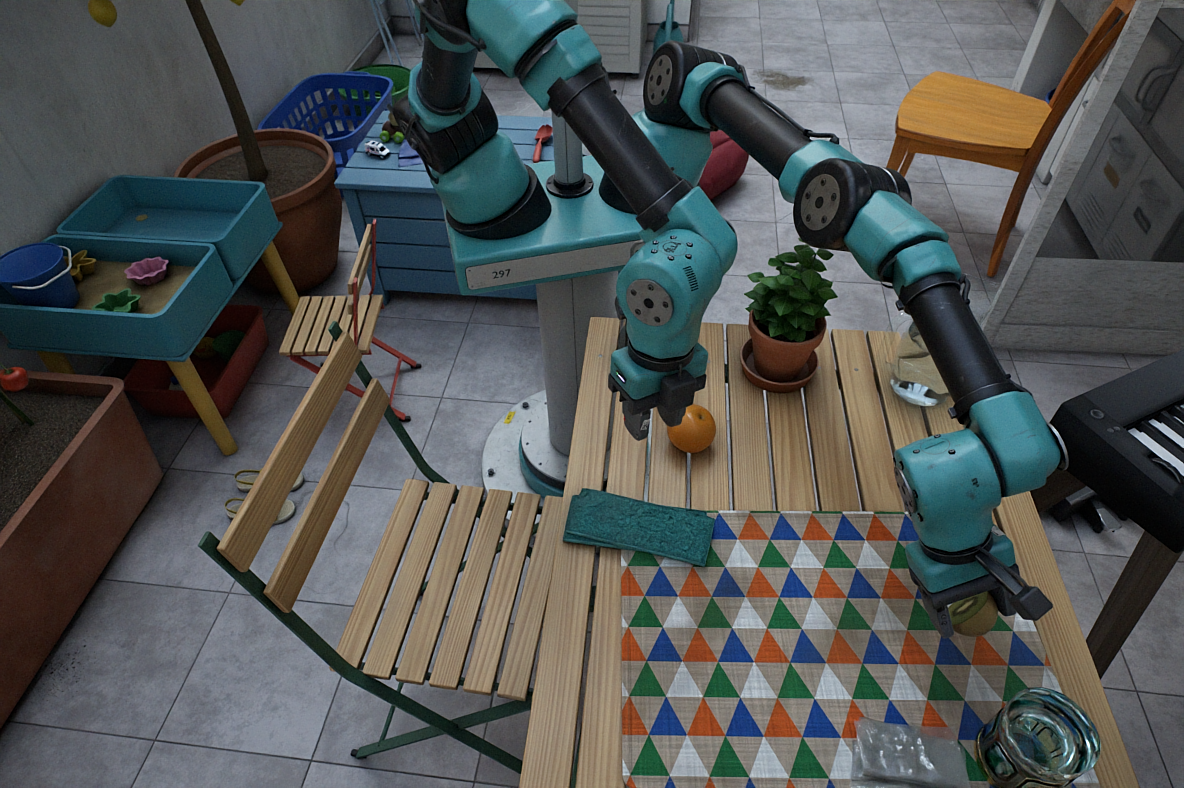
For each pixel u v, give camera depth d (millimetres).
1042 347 2246
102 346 1766
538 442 1871
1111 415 1101
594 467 1082
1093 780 781
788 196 990
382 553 1302
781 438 1114
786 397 1171
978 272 2540
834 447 1100
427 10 742
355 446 1166
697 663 875
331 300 2055
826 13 4158
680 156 1296
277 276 2237
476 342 2340
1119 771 791
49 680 1618
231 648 1660
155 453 2052
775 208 2828
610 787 789
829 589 938
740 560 968
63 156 1972
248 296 2519
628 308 731
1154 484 1021
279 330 2396
